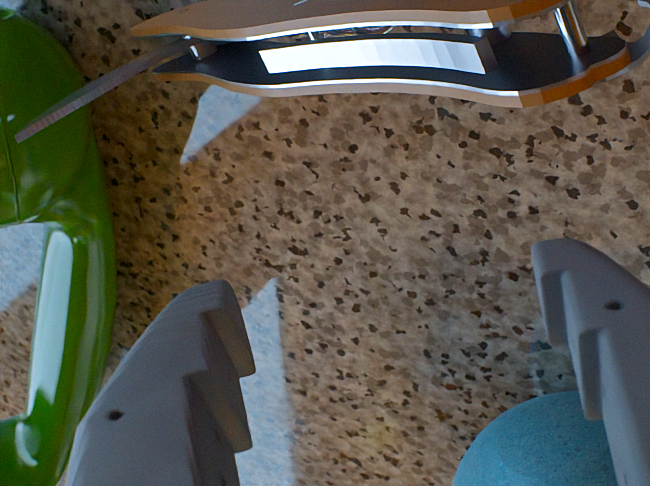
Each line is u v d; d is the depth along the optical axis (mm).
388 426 266
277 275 247
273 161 223
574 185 190
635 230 190
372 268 230
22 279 305
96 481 76
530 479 183
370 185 214
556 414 192
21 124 194
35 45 201
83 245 240
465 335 230
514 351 226
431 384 247
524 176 194
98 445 80
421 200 211
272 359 270
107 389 87
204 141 229
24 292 309
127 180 250
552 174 191
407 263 224
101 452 79
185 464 76
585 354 81
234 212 240
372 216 220
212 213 244
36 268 297
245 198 235
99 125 242
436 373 244
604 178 186
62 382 271
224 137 225
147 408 83
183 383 85
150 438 80
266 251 243
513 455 189
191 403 83
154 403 83
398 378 251
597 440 184
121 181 252
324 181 220
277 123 215
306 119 211
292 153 219
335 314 247
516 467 186
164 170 242
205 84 218
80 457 80
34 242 288
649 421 69
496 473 189
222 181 235
